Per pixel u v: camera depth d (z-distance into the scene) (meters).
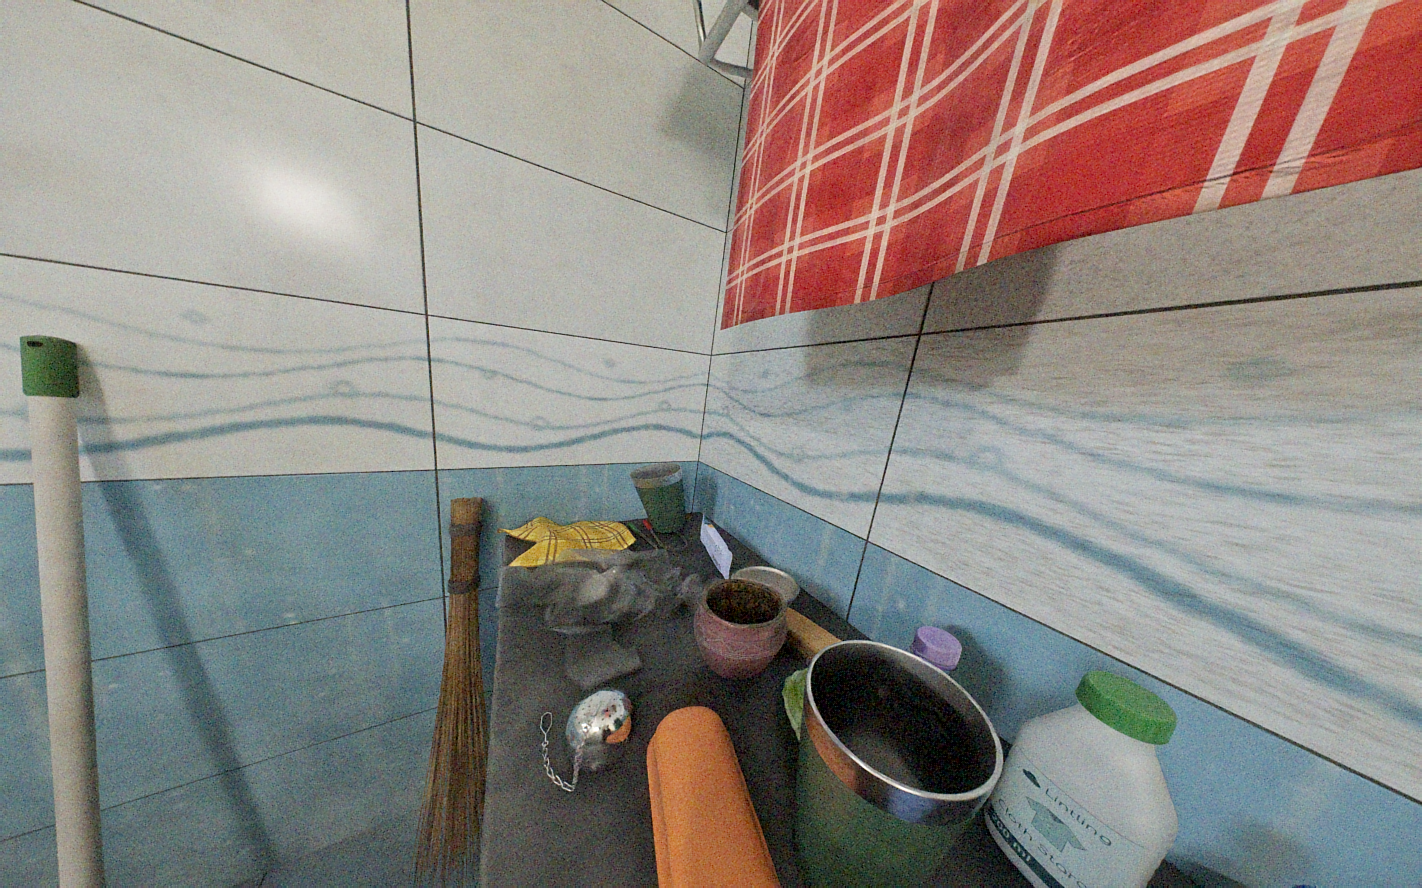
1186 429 0.210
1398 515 0.160
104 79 0.332
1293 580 0.181
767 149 0.281
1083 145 0.120
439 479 0.549
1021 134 0.137
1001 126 0.144
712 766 0.216
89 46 0.325
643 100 0.548
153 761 0.475
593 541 0.562
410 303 0.479
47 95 0.321
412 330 0.487
